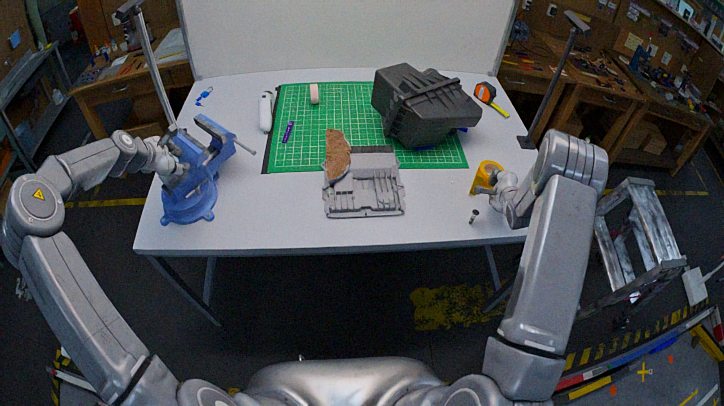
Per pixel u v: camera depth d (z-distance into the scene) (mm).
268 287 1571
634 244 1829
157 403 247
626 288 998
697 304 1536
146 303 1444
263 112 1033
